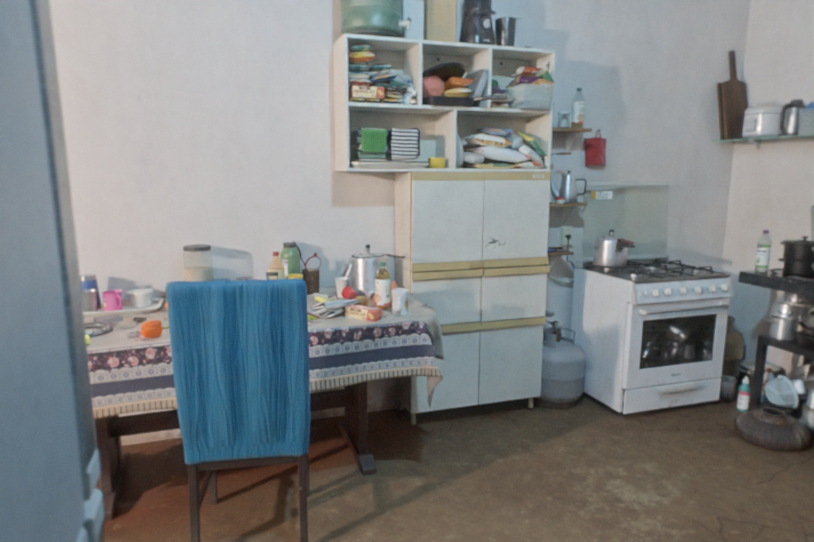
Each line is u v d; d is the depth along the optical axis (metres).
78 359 0.380
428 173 3.152
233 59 3.051
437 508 2.612
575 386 3.668
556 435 3.337
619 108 3.857
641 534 2.438
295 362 2.167
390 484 2.809
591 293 3.730
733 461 3.057
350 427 3.222
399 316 2.810
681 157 4.087
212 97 3.050
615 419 3.557
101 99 2.891
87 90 2.866
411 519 2.529
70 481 0.345
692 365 3.608
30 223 0.296
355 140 3.129
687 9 3.892
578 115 3.599
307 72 3.181
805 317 3.474
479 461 3.034
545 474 2.908
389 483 2.818
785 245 3.450
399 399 3.575
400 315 2.825
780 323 3.462
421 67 3.096
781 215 3.907
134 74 2.918
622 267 3.794
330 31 3.183
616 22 3.738
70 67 2.827
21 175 0.287
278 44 3.109
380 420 3.526
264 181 3.207
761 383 3.592
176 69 2.974
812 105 3.482
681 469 2.969
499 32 3.302
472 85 3.388
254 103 3.121
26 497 0.268
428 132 3.455
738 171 4.199
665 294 3.428
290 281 2.088
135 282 3.085
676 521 2.531
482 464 3.003
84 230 2.966
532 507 2.624
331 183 3.327
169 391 2.384
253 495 2.714
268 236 3.265
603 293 3.615
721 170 4.220
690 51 3.957
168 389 2.381
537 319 3.519
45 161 0.331
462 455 3.096
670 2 3.840
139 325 2.638
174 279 3.145
